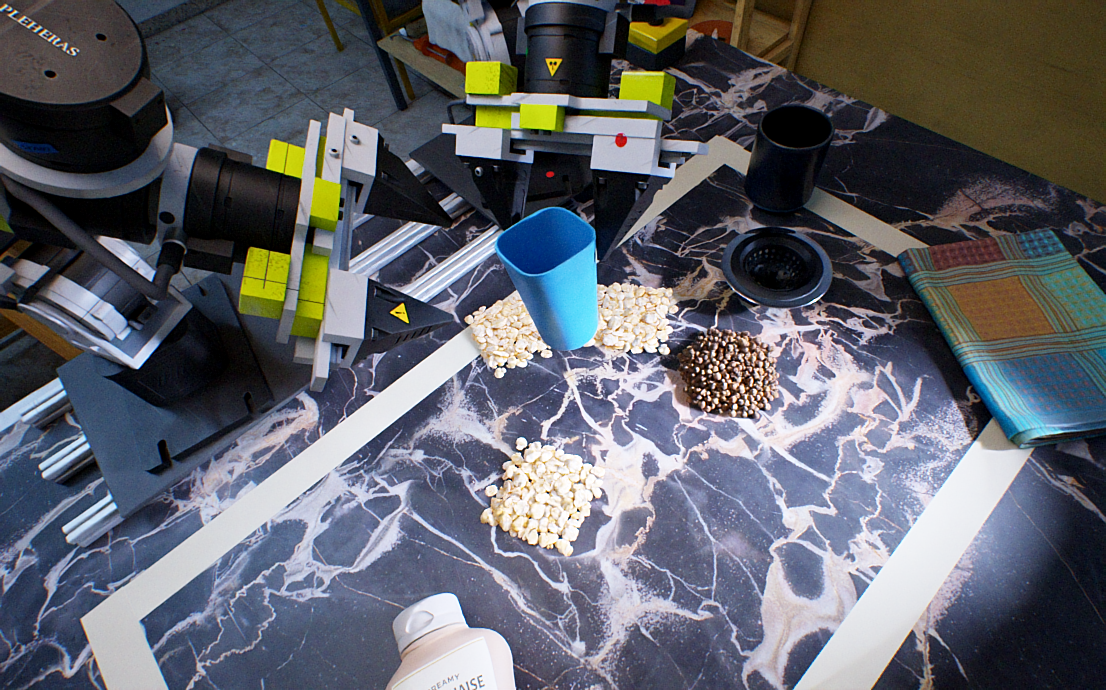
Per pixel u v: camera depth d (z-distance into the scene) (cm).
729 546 46.6
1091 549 44.0
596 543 47.7
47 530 53.0
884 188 66.7
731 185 69.3
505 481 51.2
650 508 48.9
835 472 49.1
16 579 50.7
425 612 41.3
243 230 29.6
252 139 238.2
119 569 50.3
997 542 44.9
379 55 218.6
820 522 47.0
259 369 56.7
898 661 41.2
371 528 50.2
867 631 42.4
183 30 296.5
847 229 63.8
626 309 60.1
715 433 52.1
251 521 51.6
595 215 37.0
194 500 53.3
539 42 34.0
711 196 68.6
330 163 33.8
